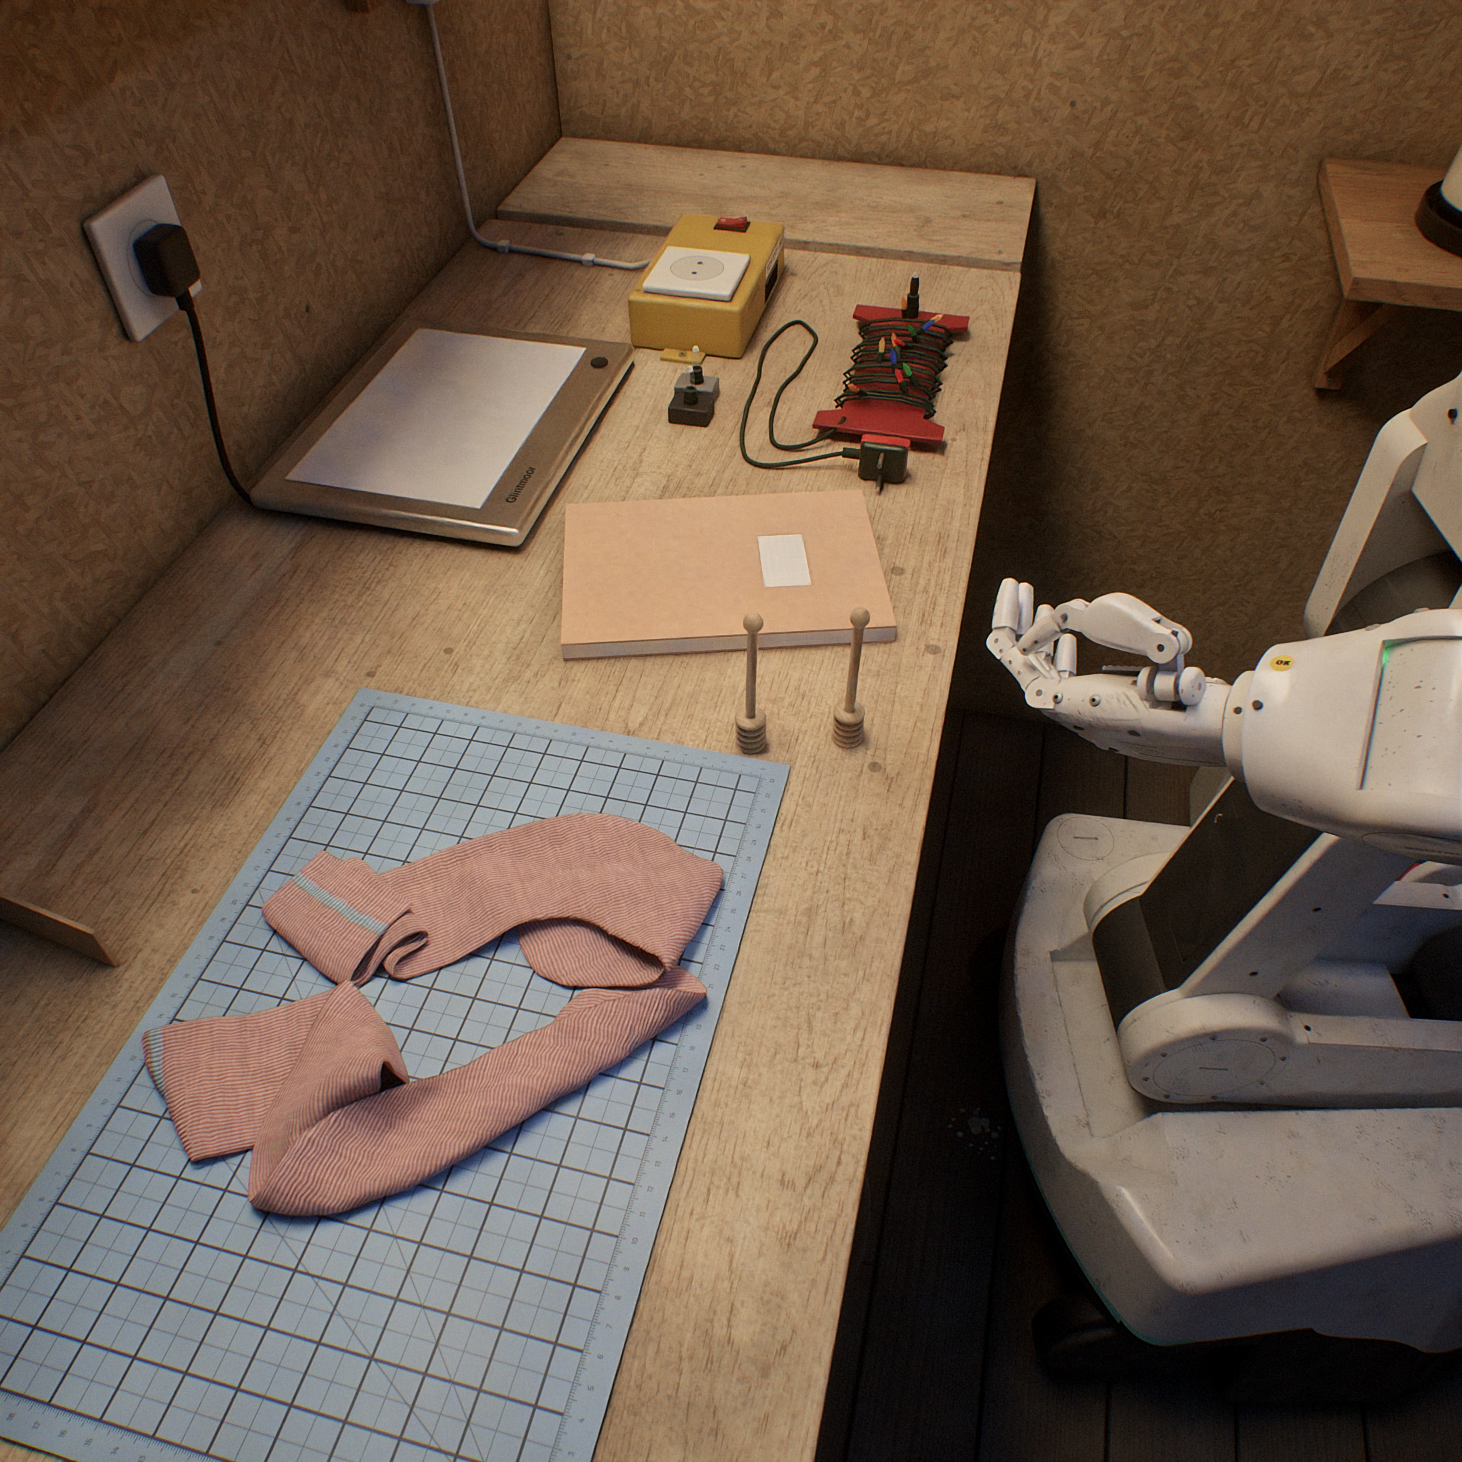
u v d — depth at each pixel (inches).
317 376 41.48
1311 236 53.46
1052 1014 50.11
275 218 37.60
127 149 30.98
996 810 74.21
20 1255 21.42
